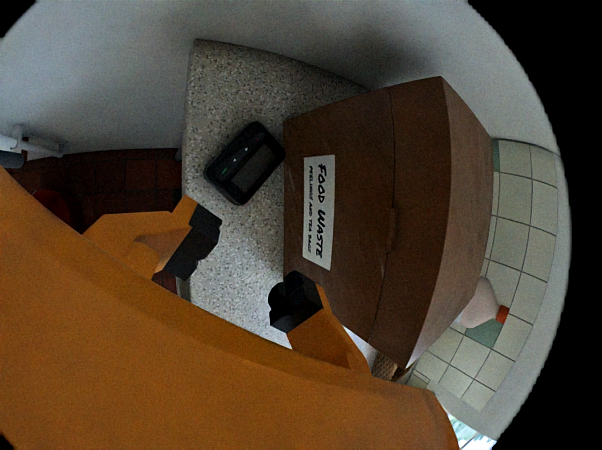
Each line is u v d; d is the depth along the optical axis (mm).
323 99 262
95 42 148
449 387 378
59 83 207
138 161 957
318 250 221
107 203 941
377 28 137
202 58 196
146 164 975
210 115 216
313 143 204
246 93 224
